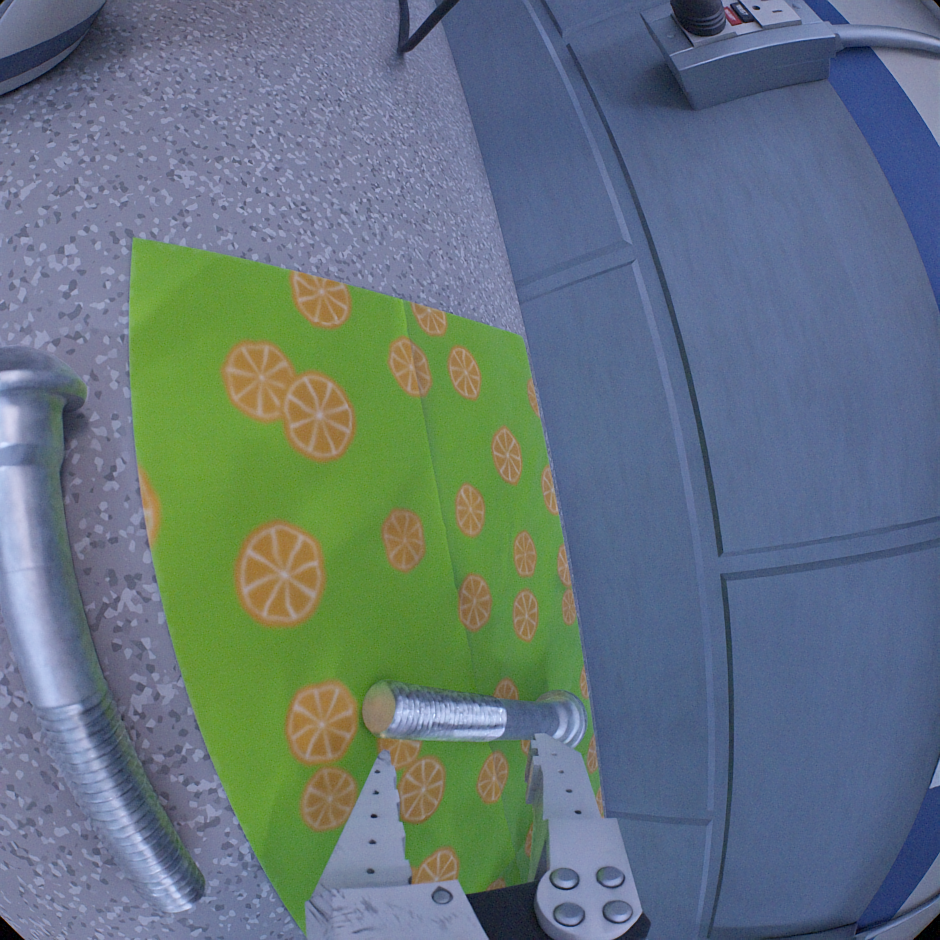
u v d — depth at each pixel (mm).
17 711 57
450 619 183
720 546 244
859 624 194
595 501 286
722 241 225
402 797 140
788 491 218
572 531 297
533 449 274
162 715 87
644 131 240
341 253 169
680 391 254
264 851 94
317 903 60
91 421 88
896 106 136
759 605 230
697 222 232
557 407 296
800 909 182
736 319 227
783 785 214
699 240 233
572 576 292
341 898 61
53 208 77
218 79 123
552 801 104
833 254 189
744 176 211
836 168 177
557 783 113
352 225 177
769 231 209
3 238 66
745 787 229
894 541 185
